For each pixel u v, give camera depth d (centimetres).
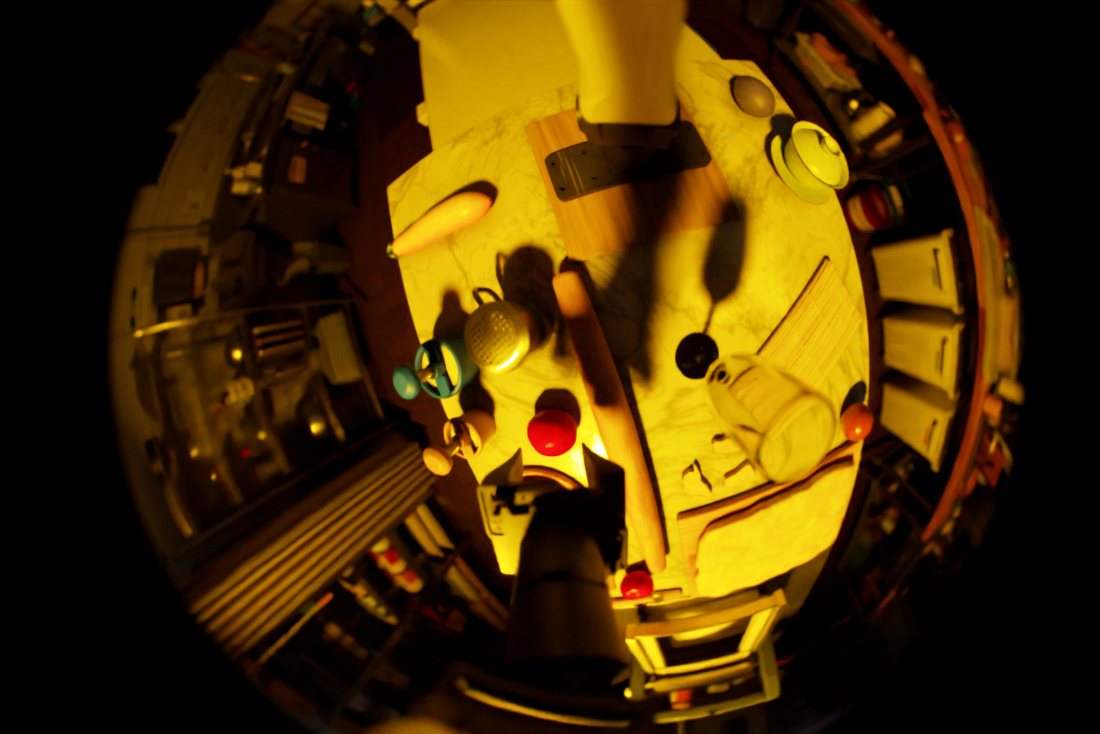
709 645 41.9
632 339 31.2
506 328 24.0
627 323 31.0
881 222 54.0
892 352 68.7
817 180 16.2
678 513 34.3
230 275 66.2
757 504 29.1
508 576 176.4
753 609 26.8
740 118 21.5
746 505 30.1
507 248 32.3
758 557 28.8
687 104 22.9
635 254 29.2
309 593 38.7
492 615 143.7
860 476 96.6
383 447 125.2
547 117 26.4
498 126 28.9
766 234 24.8
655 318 30.2
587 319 28.1
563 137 26.8
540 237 31.2
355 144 131.7
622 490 18.2
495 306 24.1
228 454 53.1
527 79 29.1
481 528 166.8
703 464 32.1
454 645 115.6
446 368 32.4
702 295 28.4
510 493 17.3
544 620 7.4
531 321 25.9
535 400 35.4
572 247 29.6
